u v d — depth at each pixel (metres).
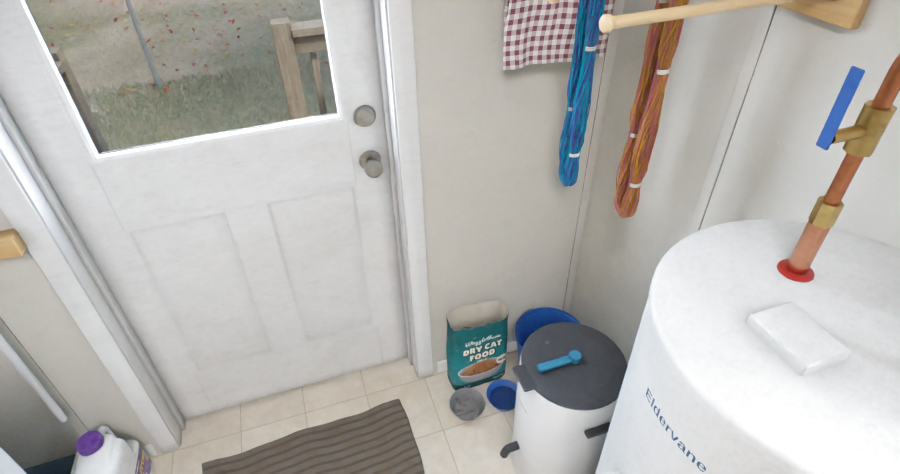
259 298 1.704
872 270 0.773
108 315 1.489
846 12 0.839
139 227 1.436
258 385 1.936
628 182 1.195
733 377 0.644
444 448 1.811
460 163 1.523
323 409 1.947
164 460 1.814
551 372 1.407
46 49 1.147
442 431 1.861
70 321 1.428
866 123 0.623
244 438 1.867
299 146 1.443
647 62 1.035
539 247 1.831
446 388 1.999
